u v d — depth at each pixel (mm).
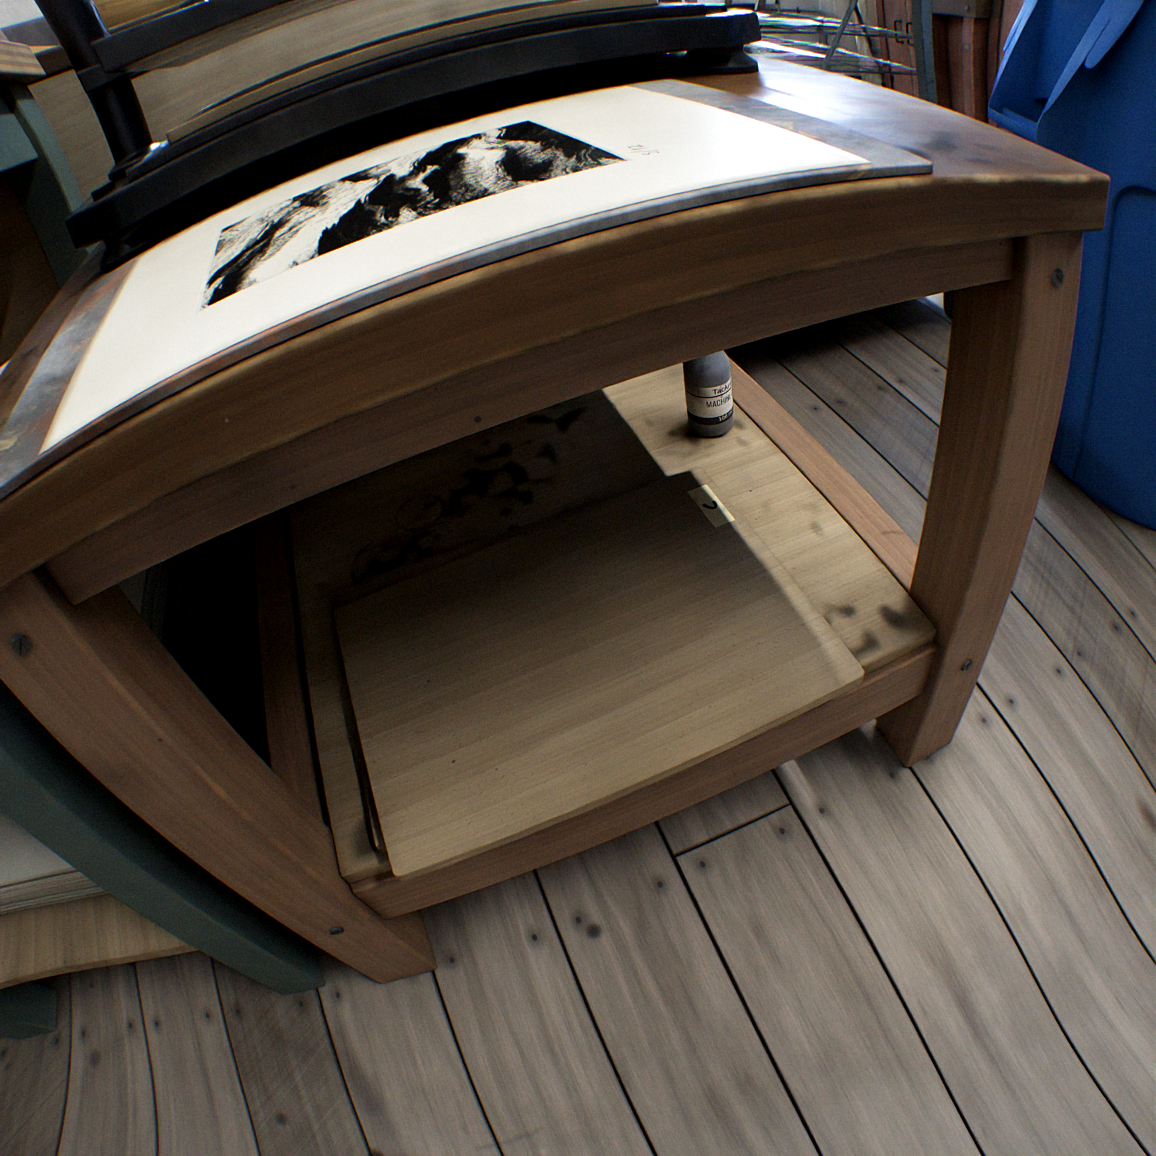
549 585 703
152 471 253
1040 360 408
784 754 652
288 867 490
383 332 255
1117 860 620
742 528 711
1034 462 479
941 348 1316
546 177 302
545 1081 613
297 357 249
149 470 252
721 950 685
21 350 381
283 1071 630
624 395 934
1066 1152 441
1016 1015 544
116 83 432
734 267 284
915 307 1433
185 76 673
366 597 733
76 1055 630
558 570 714
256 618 1116
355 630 705
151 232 439
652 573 692
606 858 777
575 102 431
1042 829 684
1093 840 650
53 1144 562
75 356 297
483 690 634
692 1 1498
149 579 861
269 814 473
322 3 474
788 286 330
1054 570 918
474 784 574
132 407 233
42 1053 632
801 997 633
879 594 661
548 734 595
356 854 570
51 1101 593
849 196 275
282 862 483
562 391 330
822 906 695
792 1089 563
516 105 486
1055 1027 518
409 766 594
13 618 278
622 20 440
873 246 296
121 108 448
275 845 466
